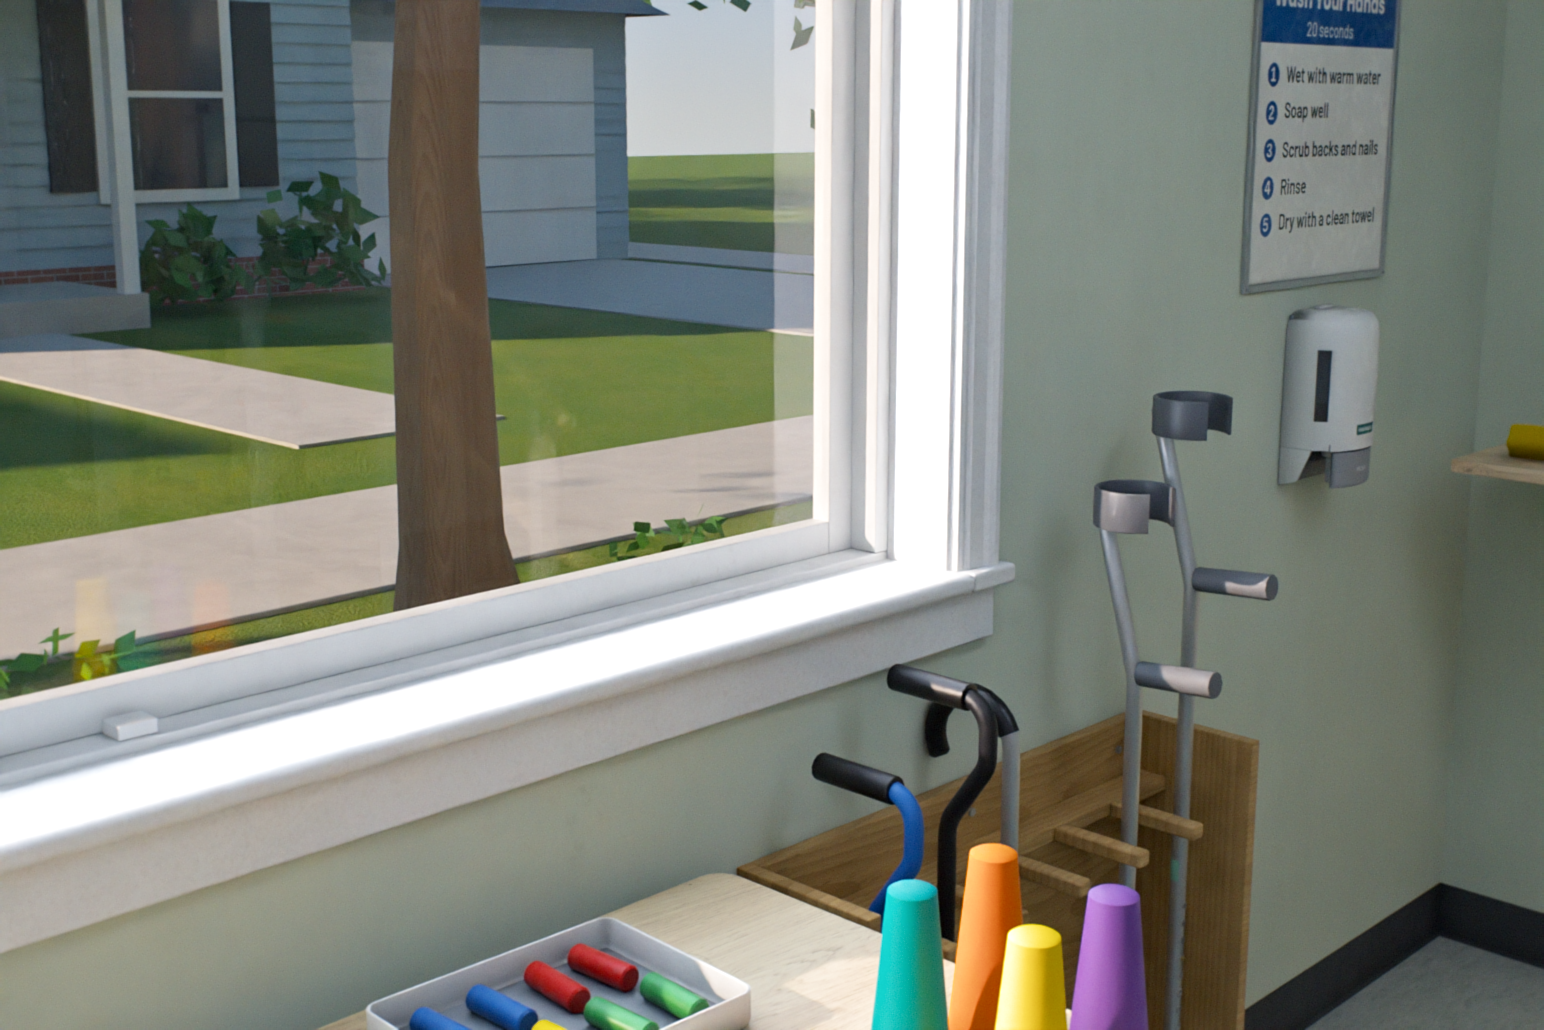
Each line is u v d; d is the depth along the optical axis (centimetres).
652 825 196.2
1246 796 248.6
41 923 146.5
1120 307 245.5
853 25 220.7
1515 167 319.7
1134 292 247.4
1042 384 235.4
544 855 185.9
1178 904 250.2
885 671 220.7
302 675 178.3
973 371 222.4
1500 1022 315.9
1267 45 262.0
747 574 220.8
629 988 167.0
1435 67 300.6
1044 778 244.3
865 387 228.3
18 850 142.4
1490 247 324.7
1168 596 264.4
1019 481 234.7
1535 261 319.6
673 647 194.2
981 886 153.5
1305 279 278.3
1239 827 250.1
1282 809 298.6
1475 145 315.2
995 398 225.0
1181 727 245.5
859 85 222.1
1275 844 298.6
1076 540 245.7
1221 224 260.6
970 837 234.1
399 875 173.2
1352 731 312.9
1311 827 306.9
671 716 193.7
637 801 194.1
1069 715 250.4
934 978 146.9
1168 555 262.8
